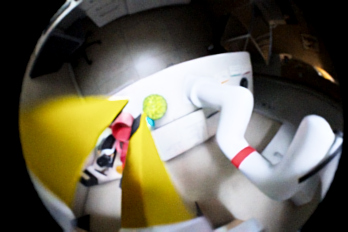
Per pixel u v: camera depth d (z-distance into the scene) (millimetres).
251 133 478
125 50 850
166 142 468
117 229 157
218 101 236
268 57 702
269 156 240
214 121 539
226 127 210
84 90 810
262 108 586
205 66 391
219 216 202
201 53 1178
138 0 373
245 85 499
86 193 344
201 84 330
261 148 368
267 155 249
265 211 124
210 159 459
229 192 276
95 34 545
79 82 728
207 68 398
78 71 658
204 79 336
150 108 291
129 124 296
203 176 390
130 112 364
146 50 947
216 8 834
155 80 350
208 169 413
